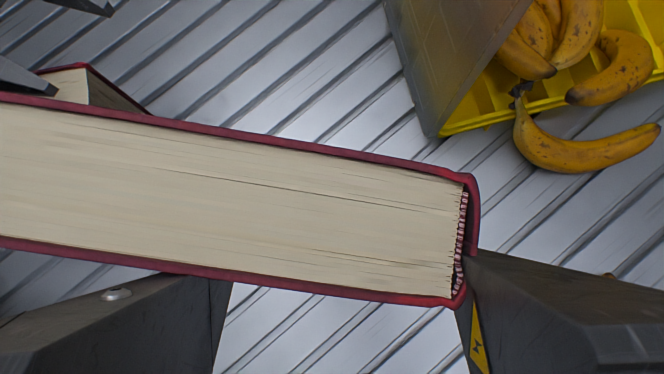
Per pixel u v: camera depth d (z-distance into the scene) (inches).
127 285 4.18
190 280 4.56
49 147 4.58
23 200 4.59
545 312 2.67
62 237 4.62
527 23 17.53
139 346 3.47
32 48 22.69
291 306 18.87
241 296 19.13
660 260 18.14
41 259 20.20
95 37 22.55
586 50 16.74
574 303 2.67
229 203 4.67
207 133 4.51
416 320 18.36
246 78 21.40
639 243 18.34
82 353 2.78
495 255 4.61
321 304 18.79
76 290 20.15
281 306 18.90
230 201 4.67
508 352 3.42
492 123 18.87
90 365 2.85
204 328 4.87
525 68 16.53
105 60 22.22
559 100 18.07
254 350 19.05
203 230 4.68
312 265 4.74
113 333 3.13
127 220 4.64
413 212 4.75
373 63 21.05
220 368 18.55
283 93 21.07
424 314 18.43
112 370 3.09
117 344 3.17
